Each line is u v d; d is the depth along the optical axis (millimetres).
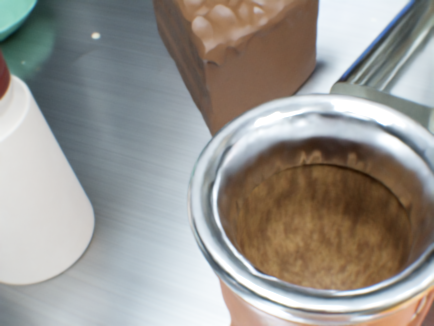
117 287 267
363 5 395
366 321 156
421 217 182
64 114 343
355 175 213
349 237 236
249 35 281
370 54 325
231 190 191
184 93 348
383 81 321
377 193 211
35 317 259
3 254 254
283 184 218
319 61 359
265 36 291
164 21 349
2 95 215
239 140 193
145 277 270
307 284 243
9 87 220
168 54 373
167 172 310
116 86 356
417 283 153
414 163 188
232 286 161
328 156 209
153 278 269
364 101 199
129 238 284
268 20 285
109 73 365
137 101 346
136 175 310
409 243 197
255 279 158
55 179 250
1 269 262
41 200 245
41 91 358
